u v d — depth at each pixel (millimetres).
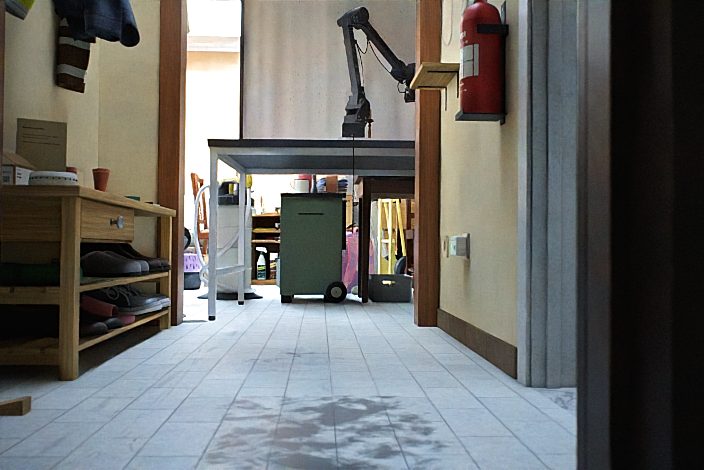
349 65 2984
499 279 1840
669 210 403
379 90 3781
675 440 397
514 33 1719
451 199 2525
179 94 2711
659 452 412
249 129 3771
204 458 1016
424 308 2739
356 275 4744
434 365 1841
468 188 2237
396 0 3793
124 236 1992
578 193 545
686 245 400
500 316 1826
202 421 1231
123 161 2707
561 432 1178
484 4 1780
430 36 2763
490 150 1951
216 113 7257
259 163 3500
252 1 3786
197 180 6057
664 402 407
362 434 1150
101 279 1974
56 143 1836
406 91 3405
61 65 2251
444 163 2675
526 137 1572
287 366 1806
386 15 3790
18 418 1241
